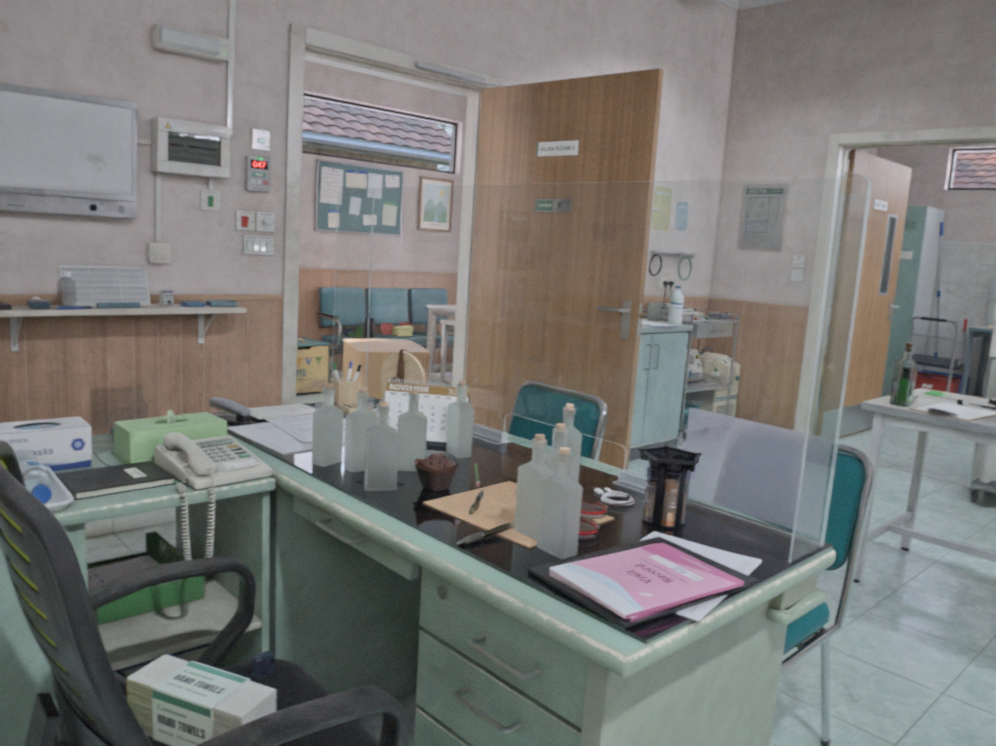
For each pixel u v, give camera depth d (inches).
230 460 68.06
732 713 54.20
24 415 113.87
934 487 183.54
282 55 132.62
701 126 220.04
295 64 133.90
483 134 163.58
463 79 157.01
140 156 119.59
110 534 124.95
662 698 47.03
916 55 188.66
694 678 49.41
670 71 206.41
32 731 42.46
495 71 165.43
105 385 121.25
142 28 116.57
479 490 65.69
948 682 94.66
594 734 43.52
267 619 70.85
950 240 287.34
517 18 167.19
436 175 287.82
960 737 83.10
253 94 130.30
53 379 115.88
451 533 55.78
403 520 57.97
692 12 208.97
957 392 274.95
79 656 34.48
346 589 77.57
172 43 117.16
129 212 117.67
